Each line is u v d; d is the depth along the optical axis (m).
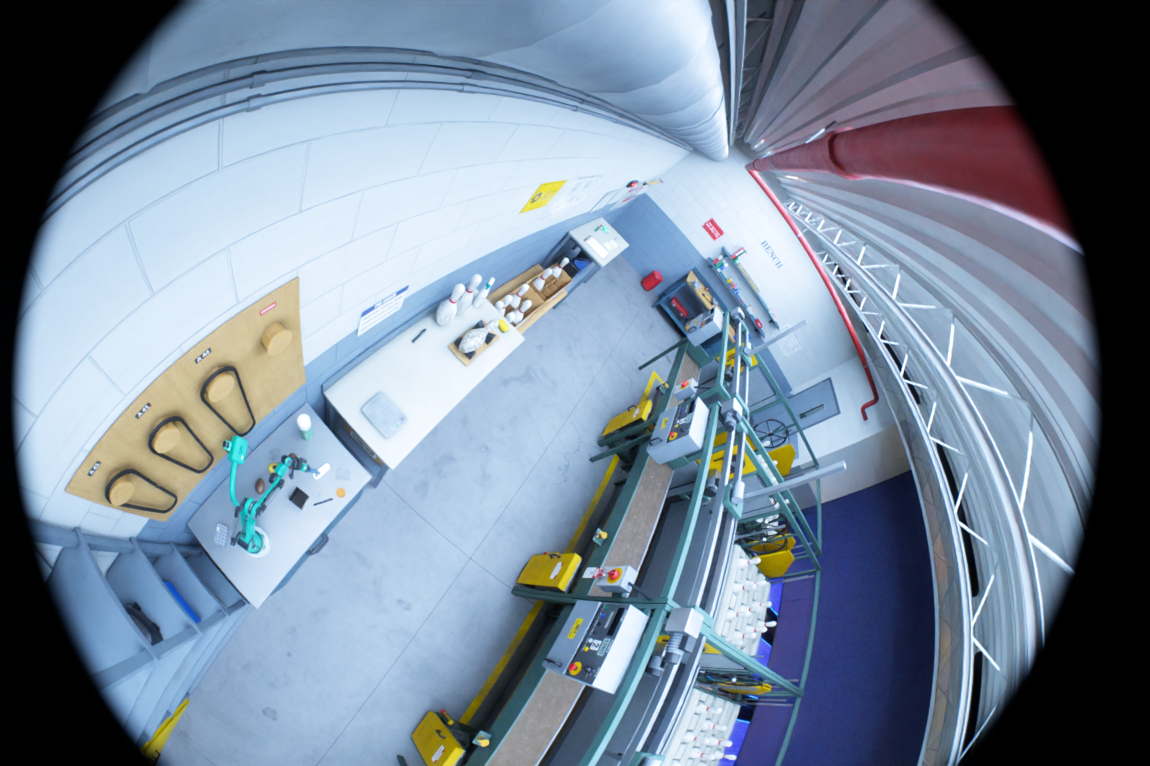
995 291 0.286
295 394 1.238
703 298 5.229
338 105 0.387
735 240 4.801
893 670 1.499
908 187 0.518
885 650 1.809
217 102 0.163
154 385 0.379
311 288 0.836
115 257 0.147
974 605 0.528
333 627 1.561
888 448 3.327
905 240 0.802
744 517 2.966
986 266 0.306
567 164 1.653
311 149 0.432
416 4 0.089
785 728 2.031
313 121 0.374
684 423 2.256
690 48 0.276
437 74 0.498
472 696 1.838
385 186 0.755
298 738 0.914
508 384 3.297
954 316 0.587
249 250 0.490
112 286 0.166
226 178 0.299
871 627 2.235
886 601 2.303
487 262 2.228
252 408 0.923
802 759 1.453
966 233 0.325
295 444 1.292
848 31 0.218
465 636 2.072
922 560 2.169
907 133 0.112
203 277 0.402
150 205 0.172
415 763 1.275
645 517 2.578
